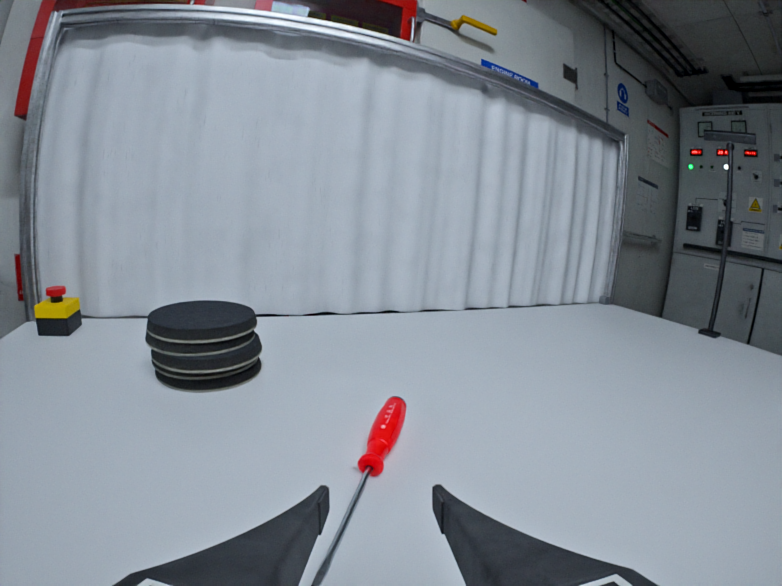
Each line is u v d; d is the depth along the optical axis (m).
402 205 0.815
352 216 0.758
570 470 0.291
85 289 0.567
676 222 2.003
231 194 0.654
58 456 0.213
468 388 0.468
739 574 0.127
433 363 0.550
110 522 0.173
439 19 1.036
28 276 0.475
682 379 0.498
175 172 0.606
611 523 0.216
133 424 0.294
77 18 0.401
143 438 0.277
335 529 0.218
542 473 0.289
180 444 0.283
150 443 0.273
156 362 0.369
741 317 1.577
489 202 0.911
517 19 1.181
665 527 0.198
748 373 0.505
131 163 0.563
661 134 1.853
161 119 0.564
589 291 1.147
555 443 0.338
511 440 0.345
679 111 1.862
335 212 0.760
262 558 0.073
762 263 1.444
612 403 0.425
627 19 1.354
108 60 0.485
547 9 1.295
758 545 0.143
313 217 0.737
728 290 1.666
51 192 0.497
